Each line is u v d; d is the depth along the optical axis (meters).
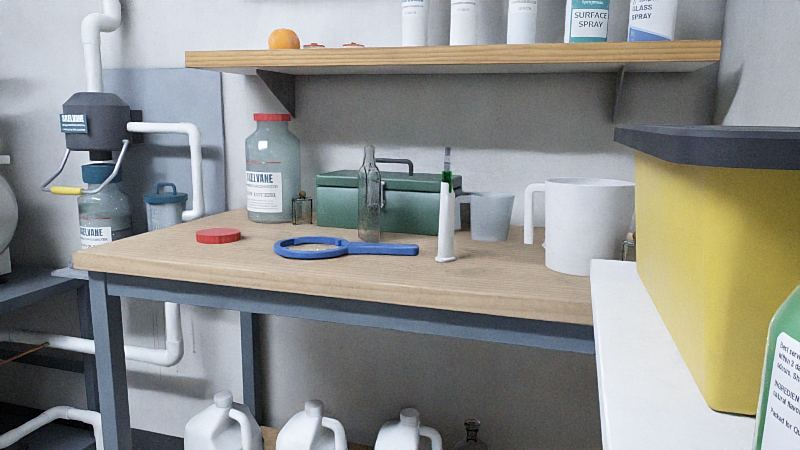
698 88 1.324
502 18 1.421
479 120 1.480
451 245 1.109
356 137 1.584
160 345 1.908
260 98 1.647
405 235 1.348
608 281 0.550
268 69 1.430
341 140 1.598
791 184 0.264
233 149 1.701
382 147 1.568
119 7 1.677
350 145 1.593
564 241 1.020
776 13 0.934
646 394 0.325
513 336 0.937
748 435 0.284
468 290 0.926
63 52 1.817
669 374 0.351
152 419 1.974
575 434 1.551
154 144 1.764
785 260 0.274
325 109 1.596
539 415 1.571
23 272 1.893
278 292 1.051
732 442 0.277
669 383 0.339
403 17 1.370
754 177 0.268
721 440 0.279
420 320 0.980
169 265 1.080
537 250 1.214
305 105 1.611
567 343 0.914
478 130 1.485
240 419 1.348
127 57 1.752
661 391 0.329
